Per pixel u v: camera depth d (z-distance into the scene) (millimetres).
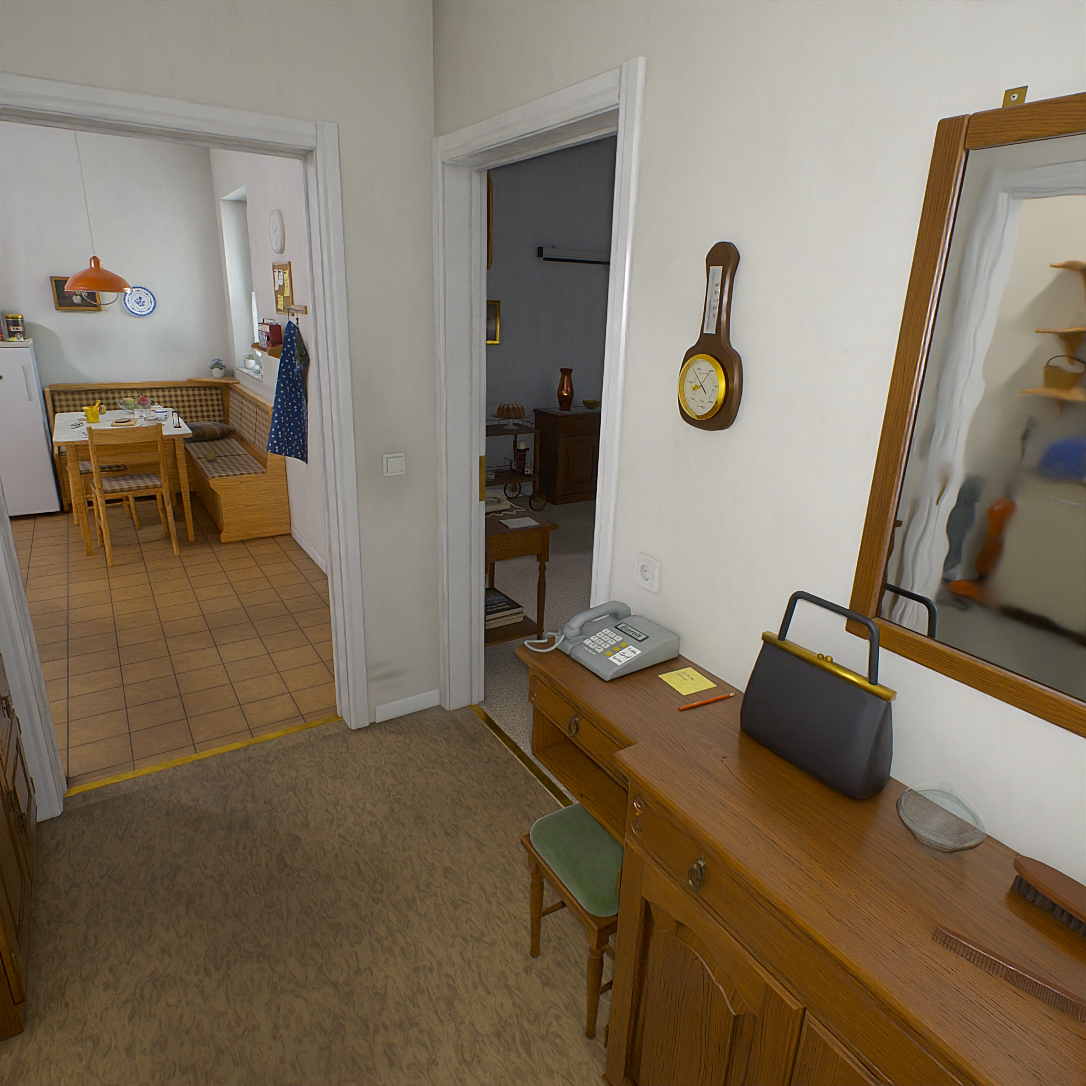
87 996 1711
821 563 1291
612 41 1558
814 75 1167
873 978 848
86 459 5350
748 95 1280
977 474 1030
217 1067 1565
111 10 1816
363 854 2173
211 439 5799
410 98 2261
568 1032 1665
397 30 2185
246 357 5771
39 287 5263
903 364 1087
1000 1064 754
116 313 5563
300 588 4102
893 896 965
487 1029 1666
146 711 2865
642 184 1542
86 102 1830
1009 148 937
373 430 2505
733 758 1248
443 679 2920
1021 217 936
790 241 1250
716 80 1335
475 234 2408
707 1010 1158
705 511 1522
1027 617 1000
